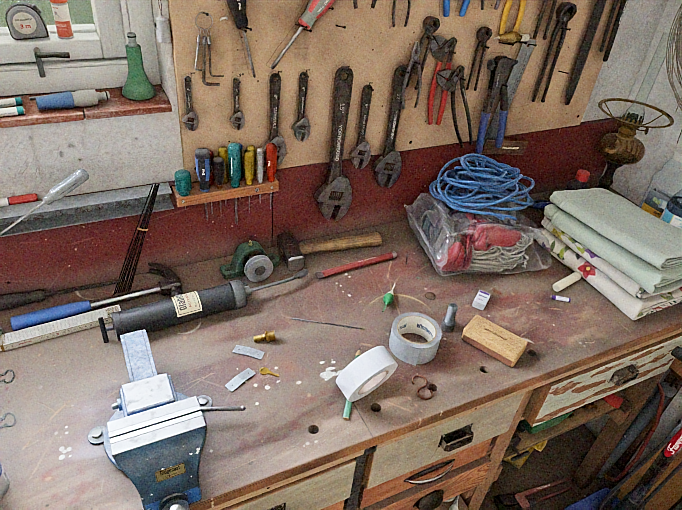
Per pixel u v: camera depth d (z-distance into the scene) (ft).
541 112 4.981
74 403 3.180
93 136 3.460
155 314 3.566
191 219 4.037
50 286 3.856
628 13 4.837
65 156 3.456
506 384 3.584
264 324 3.816
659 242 4.139
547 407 4.082
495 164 4.478
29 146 3.330
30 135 3.297
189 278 4.123
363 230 4.825
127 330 3.495
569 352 3.867
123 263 4.004
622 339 4.021
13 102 3.246
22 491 2.752
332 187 4.307
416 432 3.419
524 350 3.843
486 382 3.583
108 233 3.813
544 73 4.644
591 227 4.364
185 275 4.146
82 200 3.518
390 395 3.430
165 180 3.847
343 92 3.896
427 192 4.942
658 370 4.676
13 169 3.367
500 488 6.131
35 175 3.444
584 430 6.853
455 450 3.900
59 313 3.629
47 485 2.788
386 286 4.255
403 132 4.425
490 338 3.743
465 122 4.652
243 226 4.278
